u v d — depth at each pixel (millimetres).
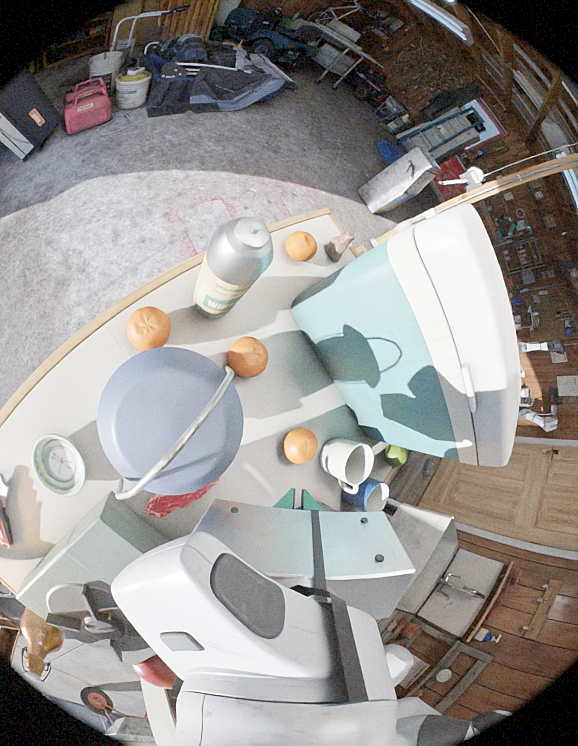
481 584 688
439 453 335
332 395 461
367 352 329
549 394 1200
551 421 998
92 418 246
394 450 505
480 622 448
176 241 1052
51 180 566
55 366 218
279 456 395
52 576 116
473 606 600
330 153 1746
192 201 1086
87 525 167
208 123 1088
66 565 136
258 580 57
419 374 276
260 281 389
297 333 424
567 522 524
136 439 119
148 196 944
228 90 972
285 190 1430
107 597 154
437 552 1017
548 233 2224
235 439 164
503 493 1083
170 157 980
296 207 1472
